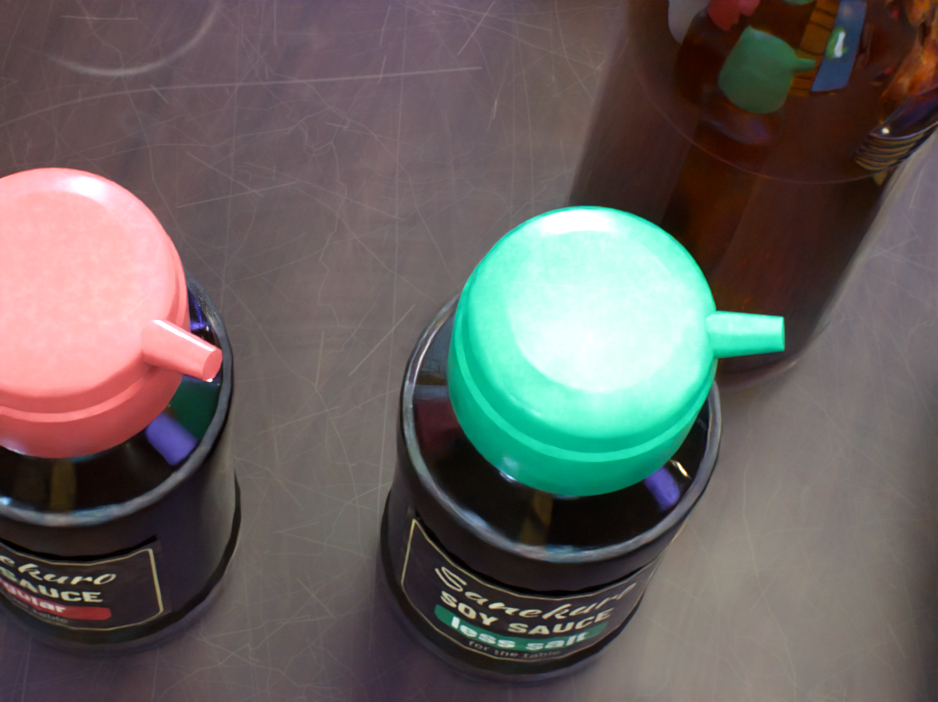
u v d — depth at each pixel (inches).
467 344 14.85
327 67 22.02
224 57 22.03
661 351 14.60
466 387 15.00
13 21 22.12
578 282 14.78
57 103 21.77
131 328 14.61
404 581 18.72
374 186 21.50
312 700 19.48
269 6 22.28
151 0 22.27
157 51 22.03
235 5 22.27
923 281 21.26
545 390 14.50
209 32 22.14
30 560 17.02
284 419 20.52
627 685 19.61
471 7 22.34
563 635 18.03
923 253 21.38
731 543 20.16
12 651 19.58
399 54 22.10
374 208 21.41
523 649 18.38
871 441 20.59
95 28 22.12
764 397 20.74
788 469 20.46
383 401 20.62
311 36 22.15
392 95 21.91
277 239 21.25
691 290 14.82
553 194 21.52
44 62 21.95
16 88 21.82
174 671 19.55
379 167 21.59
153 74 21.93
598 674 19.64
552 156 21.69
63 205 14.90
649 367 14.55
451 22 22.26
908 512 20.33
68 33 22.09
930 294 21.21
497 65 22.08
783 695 19.61
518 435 14.80
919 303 21.17
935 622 19.92
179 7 22.24
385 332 20.89
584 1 22.40
